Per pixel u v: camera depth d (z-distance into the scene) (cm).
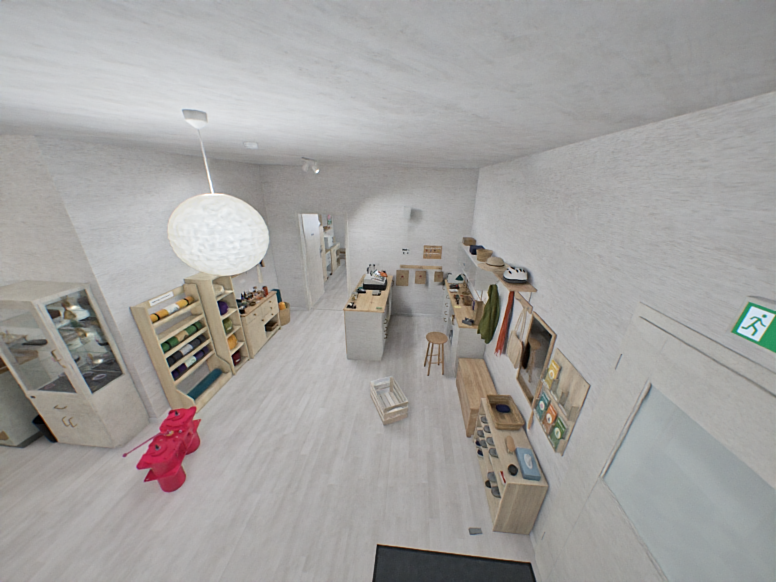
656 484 112.2
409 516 230.9
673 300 110.6
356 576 194.5
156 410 310.0
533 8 47.2
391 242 526.8
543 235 224.7
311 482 255.4
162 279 310.0
